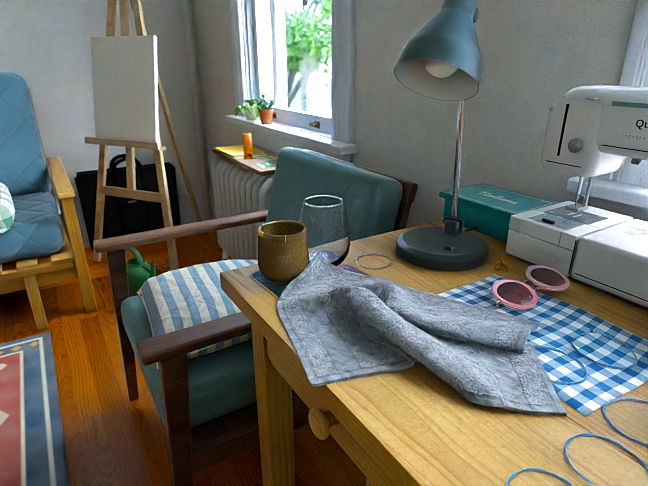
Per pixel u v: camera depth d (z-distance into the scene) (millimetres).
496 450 410
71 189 1887
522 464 396
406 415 450
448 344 554
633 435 426
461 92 698
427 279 727
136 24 2168
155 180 2803
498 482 379
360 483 1241
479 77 632
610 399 469
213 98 2716
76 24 2429
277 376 780
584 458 402
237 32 2191
